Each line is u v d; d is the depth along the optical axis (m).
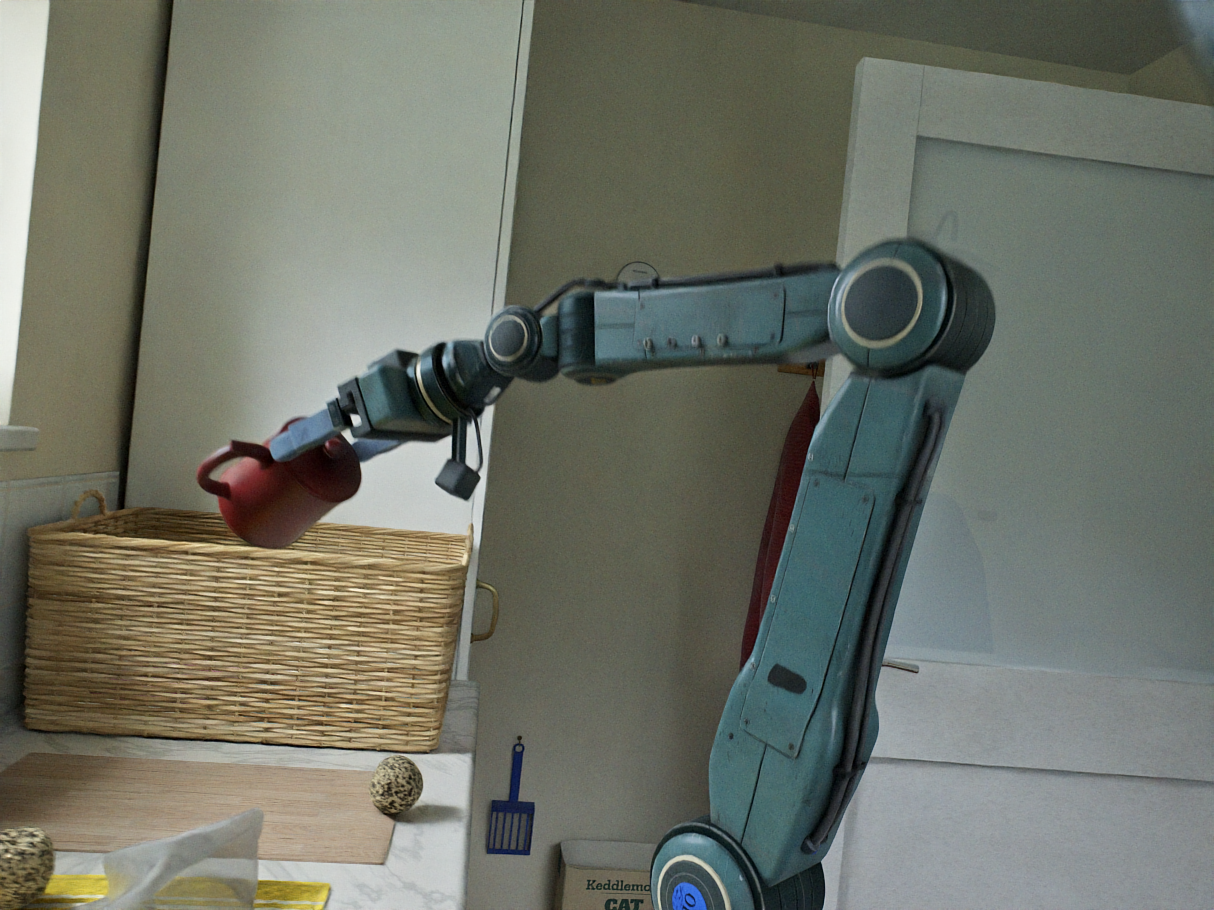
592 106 2.178
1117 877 1.621
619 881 2.034
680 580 2.227
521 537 2.177
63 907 0.741
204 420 1.501
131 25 1.382
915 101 1.551
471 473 0.722
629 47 2.186
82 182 1.278
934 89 1.554
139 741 1.130
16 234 1.145
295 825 0.935
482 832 2.180
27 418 1.193
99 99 1.304
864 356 0.507
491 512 2.167
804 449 2.129
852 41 2.253
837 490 0.523
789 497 2.113
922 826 1.587
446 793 1.065
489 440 1.560
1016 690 1.584
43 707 1.122
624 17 2.183
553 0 2.162
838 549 0.520
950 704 1.574
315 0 1.510
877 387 0.510
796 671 0.532
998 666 1.589
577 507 2.192
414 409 0.734
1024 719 1.586
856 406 0.518
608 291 0.665
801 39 2.237
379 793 0.964
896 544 0.506
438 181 1.540
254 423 1.511
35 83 1.144
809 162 2.245
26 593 1.220
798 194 2.244
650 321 0.634
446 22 1.536
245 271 1.505
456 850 0.922
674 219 2.207
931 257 0.487
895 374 0.502
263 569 1.141
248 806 0.969
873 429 0.510
